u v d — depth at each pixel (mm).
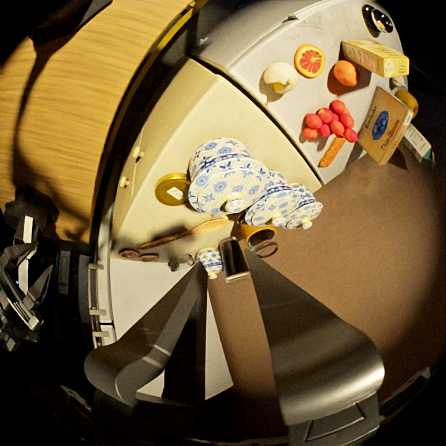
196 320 67
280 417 406
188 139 224
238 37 233
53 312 1509
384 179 431
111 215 823
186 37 525
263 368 631
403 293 296
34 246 152
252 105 196
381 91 191
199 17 414
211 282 1052
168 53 593
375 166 463
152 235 436
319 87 233
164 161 246
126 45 136
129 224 364
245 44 201
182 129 207
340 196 580
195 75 247
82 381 874
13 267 108
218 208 236
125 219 348
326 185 634
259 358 669
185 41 548
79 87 160
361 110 279
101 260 657
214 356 746
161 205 338
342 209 568
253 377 647
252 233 384
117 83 194
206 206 227
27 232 257
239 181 196
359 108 274
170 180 269
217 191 202
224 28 347
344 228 550
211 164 184
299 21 107
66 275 1847
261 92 244
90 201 419
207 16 414
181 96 263
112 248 456
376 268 417
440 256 184
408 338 193
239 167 185
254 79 219
